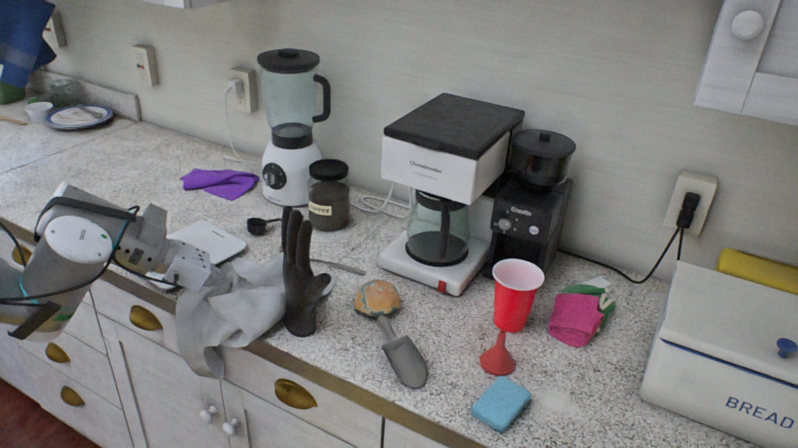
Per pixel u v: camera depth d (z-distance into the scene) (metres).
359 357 1.048
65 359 1.611
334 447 1.144
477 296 1.215
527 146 1.130
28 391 1.918
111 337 1.426
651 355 0.956
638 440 0.915
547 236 1.152
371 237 1.392
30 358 1.772
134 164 1.673
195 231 1.349
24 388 1.926
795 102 0.756
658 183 1.208
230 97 1.710
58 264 0.878
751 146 1.092
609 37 1.134
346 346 1.071
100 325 1.428
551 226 1.155
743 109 0.790
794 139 1.052
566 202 1.255
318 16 1.441
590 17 1.135
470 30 1.266
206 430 1.405
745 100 0.784
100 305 1.381
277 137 1.436
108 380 1.548
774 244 1.146
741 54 0.763
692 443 0.914
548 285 1.258
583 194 1.300
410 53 1.361
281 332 1.096
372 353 1.058
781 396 0.858
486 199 1.274
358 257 1.318
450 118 1.167
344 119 1.539
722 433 0.933
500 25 1.229
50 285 0.895
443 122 1.146
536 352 1.078
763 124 1.066
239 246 1.304
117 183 1.570
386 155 1.138
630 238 1.289
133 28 1.789
